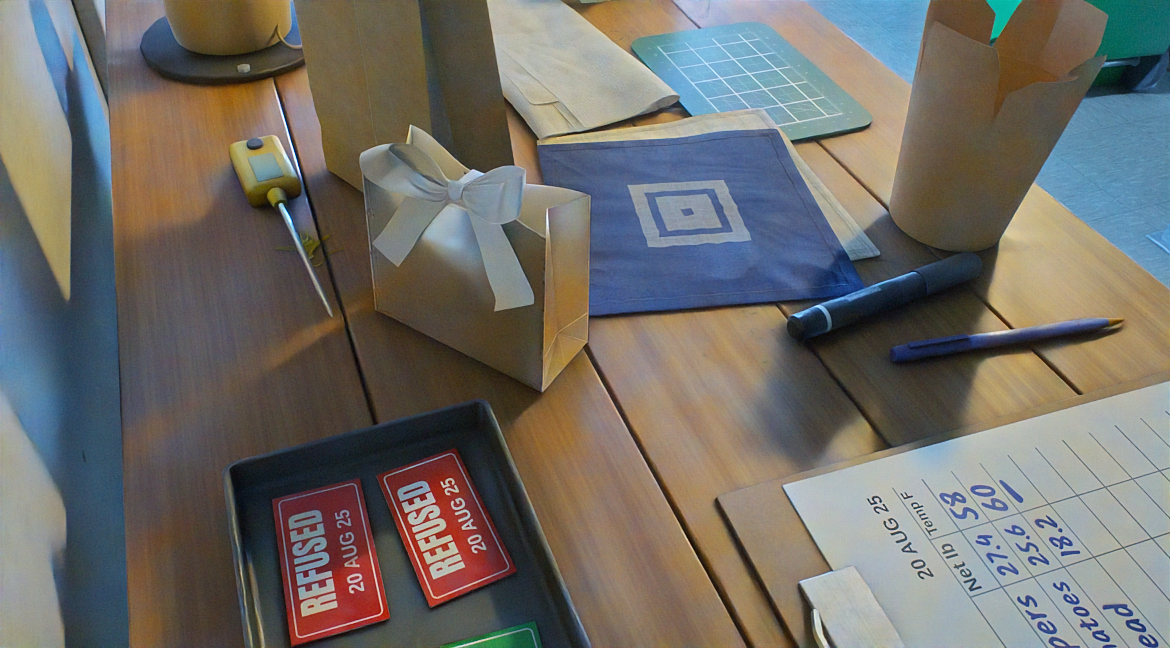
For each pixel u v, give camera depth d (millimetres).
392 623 382
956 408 488
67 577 422
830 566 409
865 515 430
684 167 638
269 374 486
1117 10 2281
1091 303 554
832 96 717
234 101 686
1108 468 456
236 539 387
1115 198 2167
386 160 445
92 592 457
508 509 426
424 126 512
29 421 420
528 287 442
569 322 488
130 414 463
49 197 563
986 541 422
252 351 498
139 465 440
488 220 430
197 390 476
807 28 812
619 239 577
